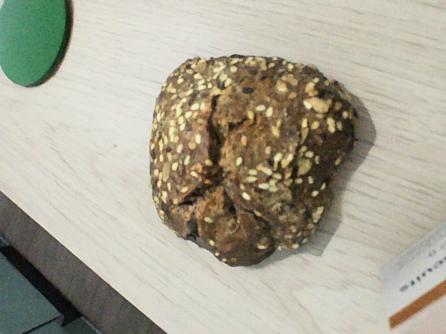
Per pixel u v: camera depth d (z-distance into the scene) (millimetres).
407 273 112
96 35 215
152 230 198
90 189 221
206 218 139
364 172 143
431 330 82
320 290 153
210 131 130
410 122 135
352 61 144
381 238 141
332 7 147
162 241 194
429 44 131
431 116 131
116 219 211
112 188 212
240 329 173
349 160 146
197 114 135
